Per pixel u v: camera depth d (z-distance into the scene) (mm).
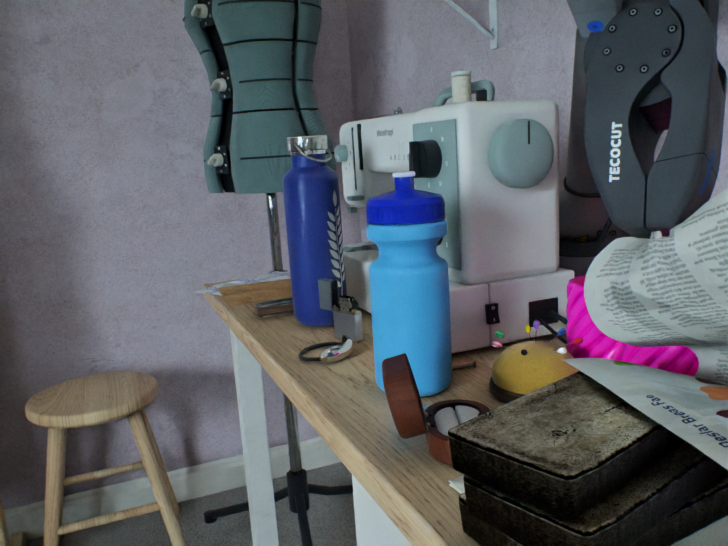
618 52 356
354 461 509
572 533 305
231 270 1853
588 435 347
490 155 668
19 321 1663
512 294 718
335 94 1889
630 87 351
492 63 1241
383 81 1699
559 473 309
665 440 360
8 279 1639
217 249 1828
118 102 1672
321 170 820
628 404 385
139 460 1838
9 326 1656
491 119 673
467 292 695
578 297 625
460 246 694
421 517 409
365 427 545
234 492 1922
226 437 1926
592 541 302
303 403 632
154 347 1804
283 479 1981
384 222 568
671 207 344
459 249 692
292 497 1657
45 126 1617
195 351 1850
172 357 1828
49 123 1619
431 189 731
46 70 1598
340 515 1767
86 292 1714
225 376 1895
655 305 384
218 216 1815
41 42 1585
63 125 1632
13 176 1607
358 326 786
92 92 1645
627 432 346
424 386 591
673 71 340
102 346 1751
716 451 314
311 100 1426
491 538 359
